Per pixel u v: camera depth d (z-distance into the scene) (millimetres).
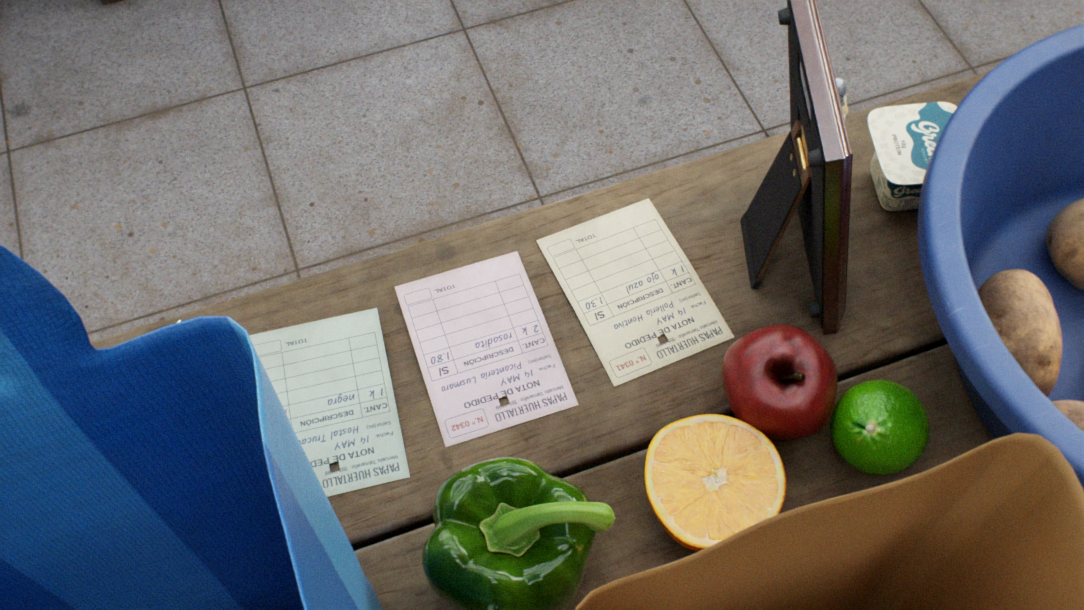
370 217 1688
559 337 674
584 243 710
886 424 579
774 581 403
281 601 559
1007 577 391
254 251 1656
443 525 522
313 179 1729
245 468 427
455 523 525
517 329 674
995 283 629
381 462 630
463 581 510
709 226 718
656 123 1783
